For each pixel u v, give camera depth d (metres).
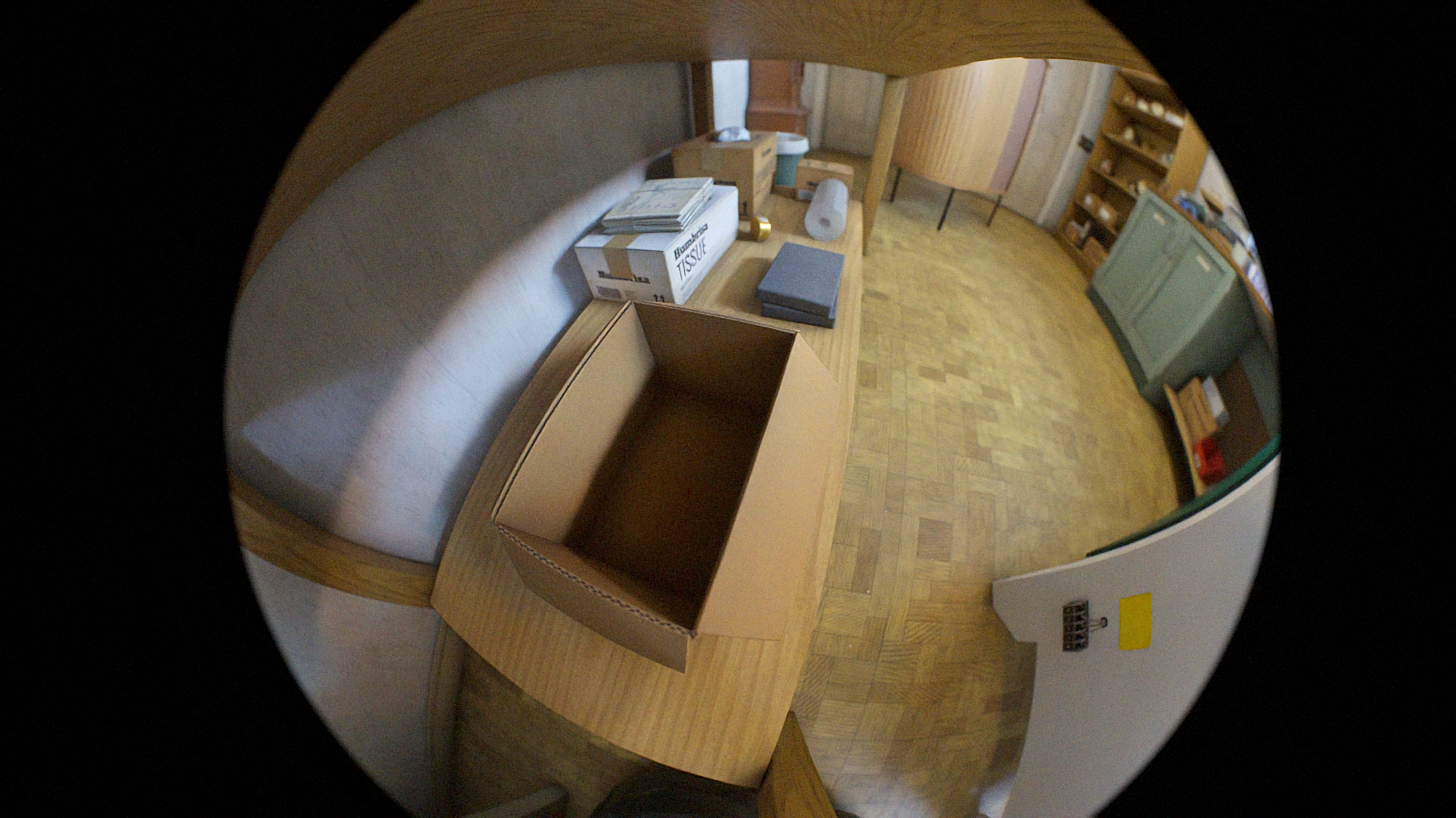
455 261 0.273
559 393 0.218
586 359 0.242
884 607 0.418
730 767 0.174
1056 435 0.580
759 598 0.175
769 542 0.190
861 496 0.521
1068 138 0.860
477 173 0.239
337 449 0.137
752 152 0.518
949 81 0.529
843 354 0.443
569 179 0.416
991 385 0.659
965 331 0.761
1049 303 0.919
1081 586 0.218
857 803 0.212
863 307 0.789
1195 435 0.354
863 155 1.895
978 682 0.318
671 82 0.515
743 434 0.368
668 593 0.254
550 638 0.236
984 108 0.569
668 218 0.394
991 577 0.424
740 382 0.343
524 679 0.203
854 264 0.578
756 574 0.177
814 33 0.183
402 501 0.245
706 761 0.177
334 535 0.107
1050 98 0.691
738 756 0.182
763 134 0.626
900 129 0.849
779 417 0.215
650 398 0.375
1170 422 0.596
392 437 0.229
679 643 0.148
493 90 0.170
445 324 0.291
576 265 0.533
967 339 0.744
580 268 0.548
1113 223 0.860
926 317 0.781
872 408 0.618
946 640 0.374
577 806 0.174
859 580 0.445
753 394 0.355
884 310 0.786
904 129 0.828
